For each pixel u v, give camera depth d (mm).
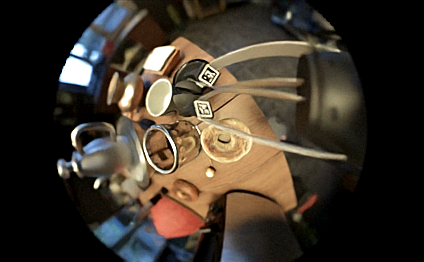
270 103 763
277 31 519
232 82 157
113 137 95
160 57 170
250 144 128
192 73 70
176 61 173
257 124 153
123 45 514
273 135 145
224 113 167
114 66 572
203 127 179
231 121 139
